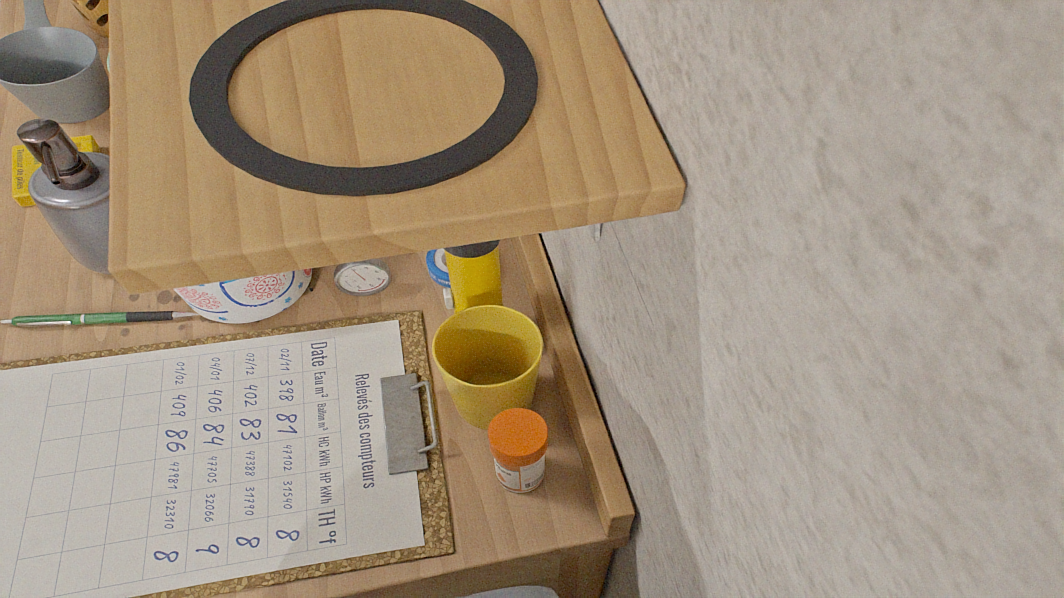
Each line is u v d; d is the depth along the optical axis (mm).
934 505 208
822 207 226
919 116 179
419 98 346
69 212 664
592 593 814
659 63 328
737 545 371
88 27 932
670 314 387
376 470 631
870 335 217
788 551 312
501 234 321
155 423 656
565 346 643
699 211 319
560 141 332
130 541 603
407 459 633
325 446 643
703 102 292
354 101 345
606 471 583
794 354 264
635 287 440
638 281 431
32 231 773
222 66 352
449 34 370
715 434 363
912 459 212
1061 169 146
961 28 162
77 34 845
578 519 614
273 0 382
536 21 375
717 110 281
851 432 240
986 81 159
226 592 584
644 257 409
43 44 856
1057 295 153
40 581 589
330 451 641
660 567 545
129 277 299
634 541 615
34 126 630
